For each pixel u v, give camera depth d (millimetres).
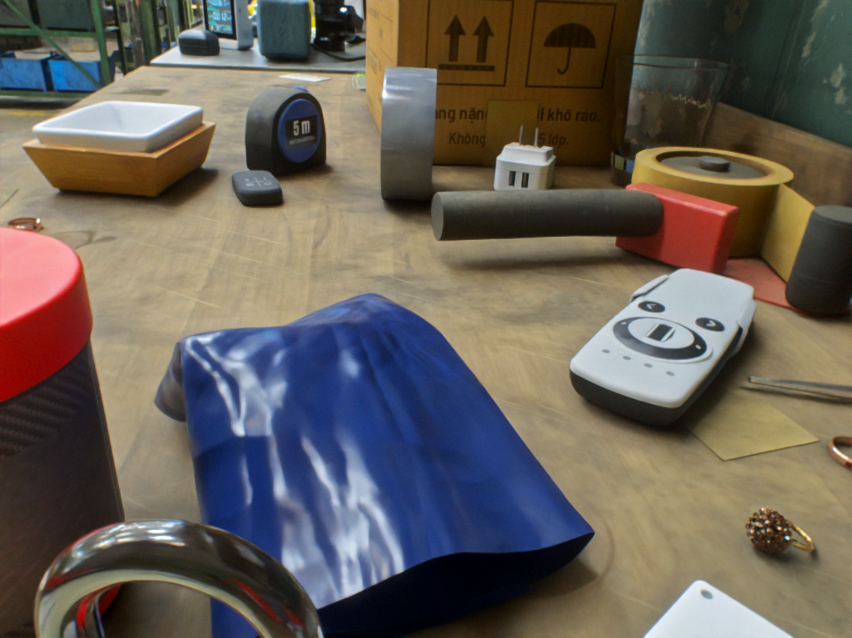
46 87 4561
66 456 163
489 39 599
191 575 65
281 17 1199
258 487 185
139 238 442
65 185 510
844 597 209
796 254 387
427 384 234
